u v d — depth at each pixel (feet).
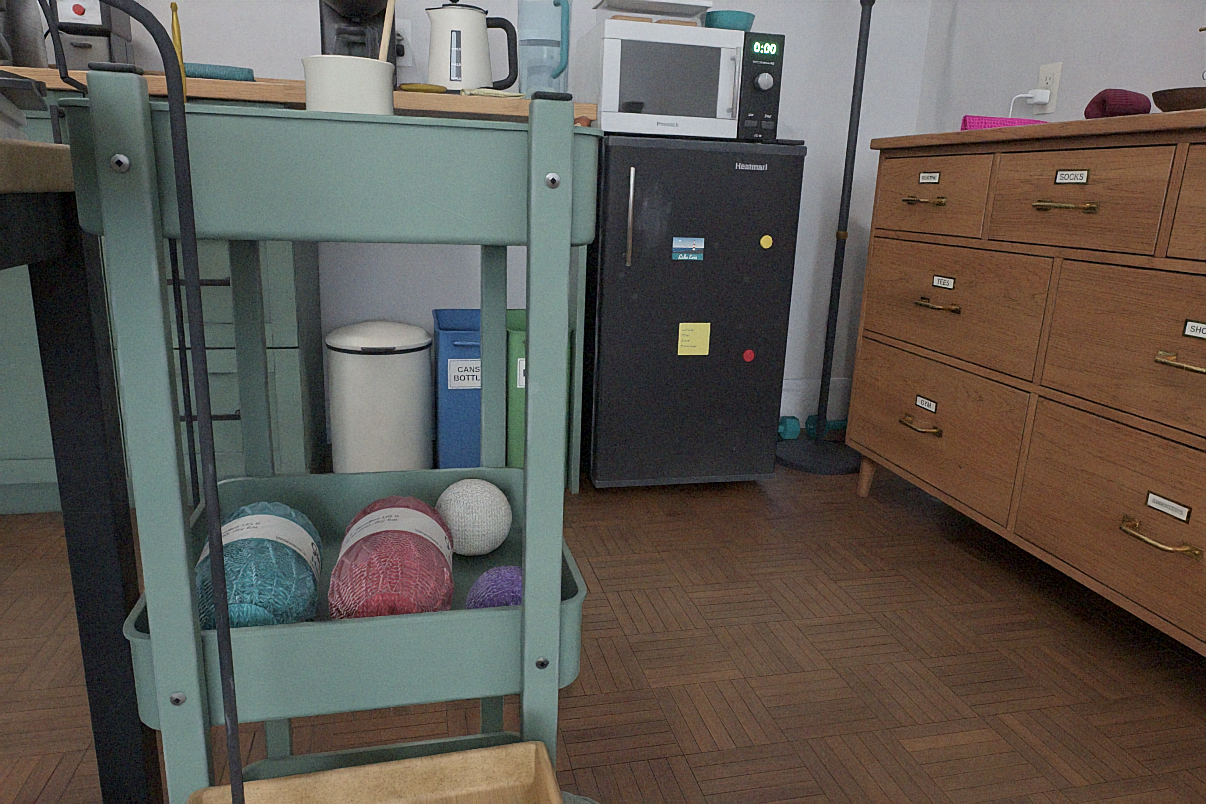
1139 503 4.003
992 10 7.054
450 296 7.516
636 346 6.220
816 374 8.598
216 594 1.145
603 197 5.979
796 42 7.653
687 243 6.090
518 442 6.406
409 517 2.068
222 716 1.695
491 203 1.556
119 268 1.380
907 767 3.531
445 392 6.177
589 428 6.618
